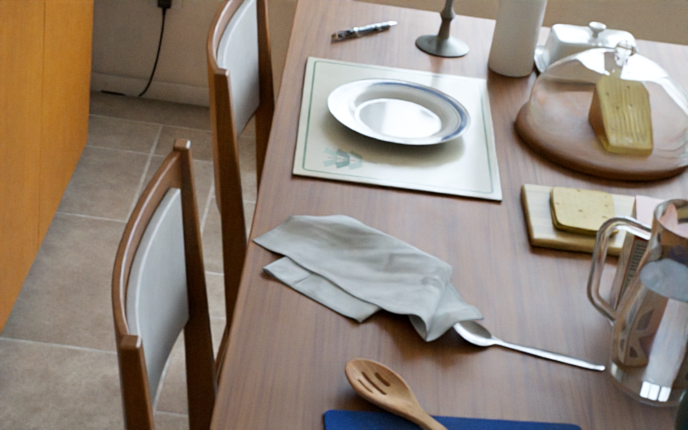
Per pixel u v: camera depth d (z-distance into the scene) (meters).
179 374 2.803
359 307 1.692
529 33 2.304
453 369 1.618
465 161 2.050
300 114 2.113
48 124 2.924
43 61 2.790
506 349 1.666
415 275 1.747
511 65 2.329
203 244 3.224
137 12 3.708
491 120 2.180
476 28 2.499
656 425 1.578
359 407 1.536
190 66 3.775
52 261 3.087
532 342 1.685
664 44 2.544
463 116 2.131
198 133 3.681
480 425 1.531
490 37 2.472
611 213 1.928
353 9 2.502
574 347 1.687
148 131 3.655
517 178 2.036
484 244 1.866
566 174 2.066
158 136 3.640
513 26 2.298
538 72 2.369
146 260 1.603
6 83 2.494
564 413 1.574
